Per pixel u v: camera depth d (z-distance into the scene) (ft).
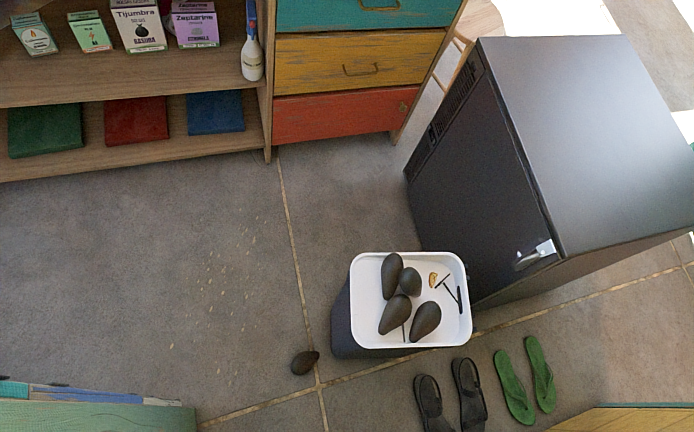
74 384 4.046
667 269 6.450
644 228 3.252
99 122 4.748
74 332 4.215
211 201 5.106
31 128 4.443
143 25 3.703
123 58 3.882
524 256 3.338
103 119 4.774
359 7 3.638
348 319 3.503
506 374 5.093
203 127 4.936
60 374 4.051
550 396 5.113
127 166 5.025
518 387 5.062
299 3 3.415
